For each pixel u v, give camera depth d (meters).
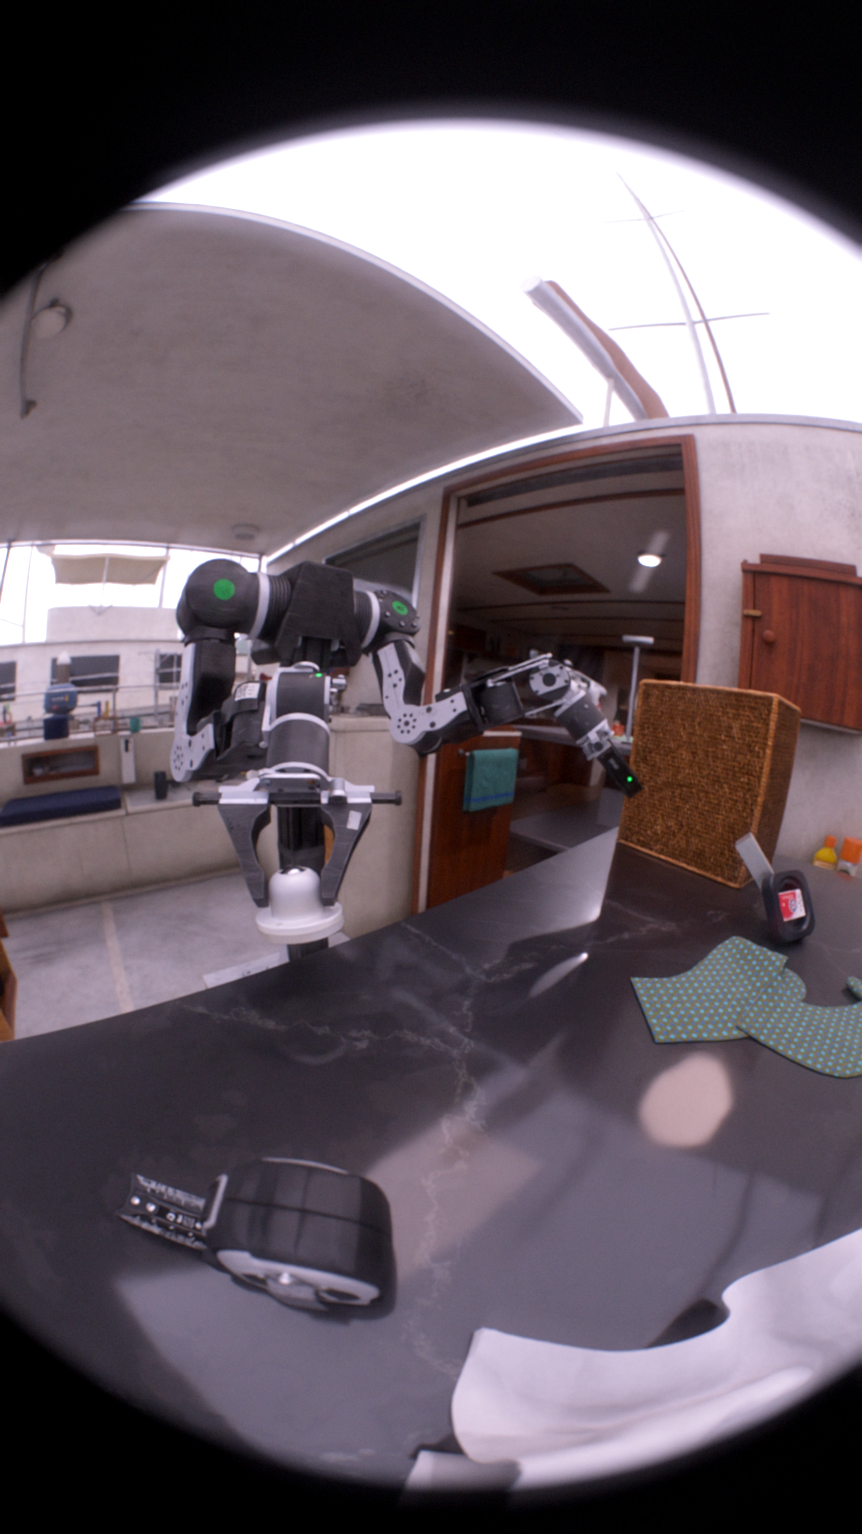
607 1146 0.183
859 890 0.558
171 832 1.980
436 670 1.723
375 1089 0.222
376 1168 0.166
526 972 0.363
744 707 0.540
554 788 5.662
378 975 0.341
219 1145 0.155
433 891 2.076
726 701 0.562
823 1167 0.124
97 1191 0.091
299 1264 0.070
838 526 0.650
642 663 6.586
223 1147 0.155
